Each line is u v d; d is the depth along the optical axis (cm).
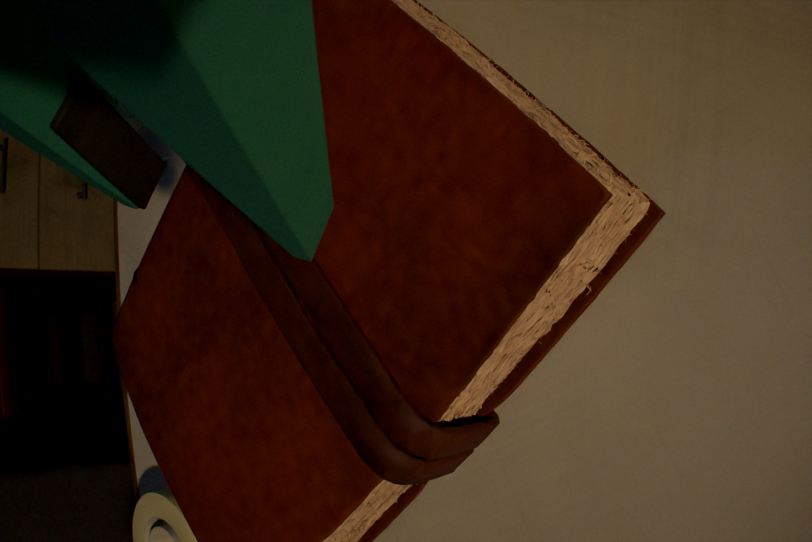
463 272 15.3
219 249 21.1
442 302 15.7
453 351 15.6
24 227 144.2
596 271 15.9
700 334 14.9
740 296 14.3
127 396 31.0
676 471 15.1
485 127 14.8
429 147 15.8
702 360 14.8
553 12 17.4
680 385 15.1
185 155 8.0
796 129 13.4
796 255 13.5
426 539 19.7
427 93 15.9
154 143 29.8
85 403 192.5
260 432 19.4
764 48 13.8
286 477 18.7
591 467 16.5
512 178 14.4
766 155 13.9
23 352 138.8
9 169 142.2
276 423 19.1
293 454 18.6
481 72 15.7
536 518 17.4
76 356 192.7
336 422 17.9
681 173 15.3
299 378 18.7
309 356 18.0
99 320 155.7
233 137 6.7
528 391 17.7
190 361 21.6
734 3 14.2
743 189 14.3
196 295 21.7
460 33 18.6
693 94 15.0
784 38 13.5
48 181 150.3
